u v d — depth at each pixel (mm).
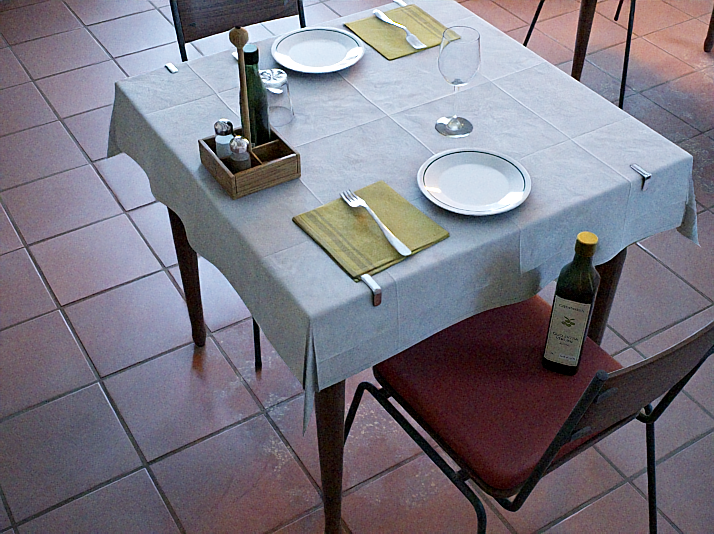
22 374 2348
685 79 3418
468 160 1718
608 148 1764
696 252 2696
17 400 2285
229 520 2032
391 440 2193
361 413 2253
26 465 2142
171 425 2226
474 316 1844
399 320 1539
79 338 2441
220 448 2176
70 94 3340
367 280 1486
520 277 1641
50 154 3062
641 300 2548
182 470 2130
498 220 1602
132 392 2303
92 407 2268
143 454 2163
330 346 1481
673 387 1625
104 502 2066
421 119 1838
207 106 1873
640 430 2217
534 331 1814
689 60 3521
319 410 1692
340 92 1913
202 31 2335
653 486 1889
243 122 1645
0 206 2855
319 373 1497
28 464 2144
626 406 1389
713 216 2819
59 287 2585
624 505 2060
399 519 2035
